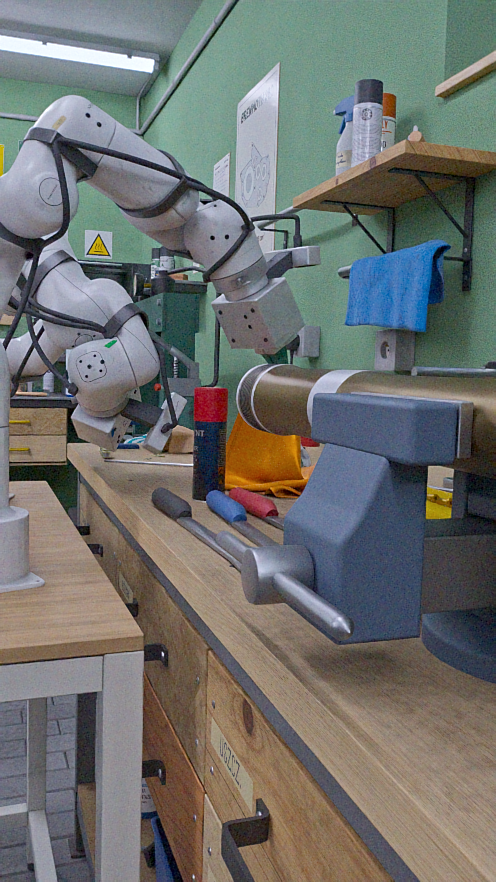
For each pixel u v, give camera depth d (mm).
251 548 427
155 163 876
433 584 438
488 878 272
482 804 316
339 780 385
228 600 581
